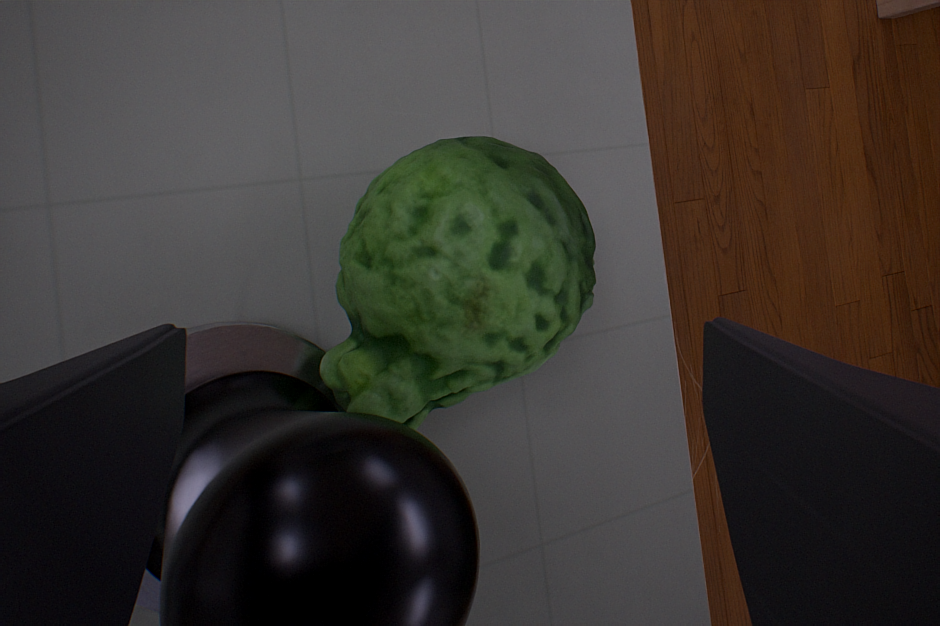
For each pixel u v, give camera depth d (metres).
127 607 0.090
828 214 1.474
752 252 1.382
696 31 1.373
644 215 0.265
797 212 1.440
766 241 1.399
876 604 0.074
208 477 0.125
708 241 1.341
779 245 1.412
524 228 0.184
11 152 0.185
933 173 1.621
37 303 0.185
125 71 0.198
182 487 0.140
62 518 0.076
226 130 0.207
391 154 0.227
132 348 0.093
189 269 0.200
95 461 0.082
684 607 0.257
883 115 1.569
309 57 0.219
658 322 0.263
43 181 0.187
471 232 0.180
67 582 0.078
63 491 0.076
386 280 0.181
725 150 1.377
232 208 0.206
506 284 0.180
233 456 0.124
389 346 0.189
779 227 1.416
